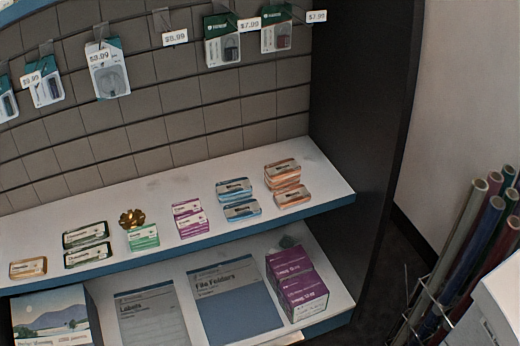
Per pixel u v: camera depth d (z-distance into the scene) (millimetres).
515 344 333
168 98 1007
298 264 1221
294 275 1203
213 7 891
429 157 1345
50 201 1052
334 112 1047
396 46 708
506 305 379
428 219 1435
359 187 1021
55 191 1040
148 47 899
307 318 1187
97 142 1004
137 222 961
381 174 898
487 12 842
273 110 1155
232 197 1015
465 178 1174
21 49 752
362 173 986
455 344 531
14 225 975
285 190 1036
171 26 887
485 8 842
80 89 893
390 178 870
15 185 967
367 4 750
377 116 851
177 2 853
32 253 898
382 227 980
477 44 944
